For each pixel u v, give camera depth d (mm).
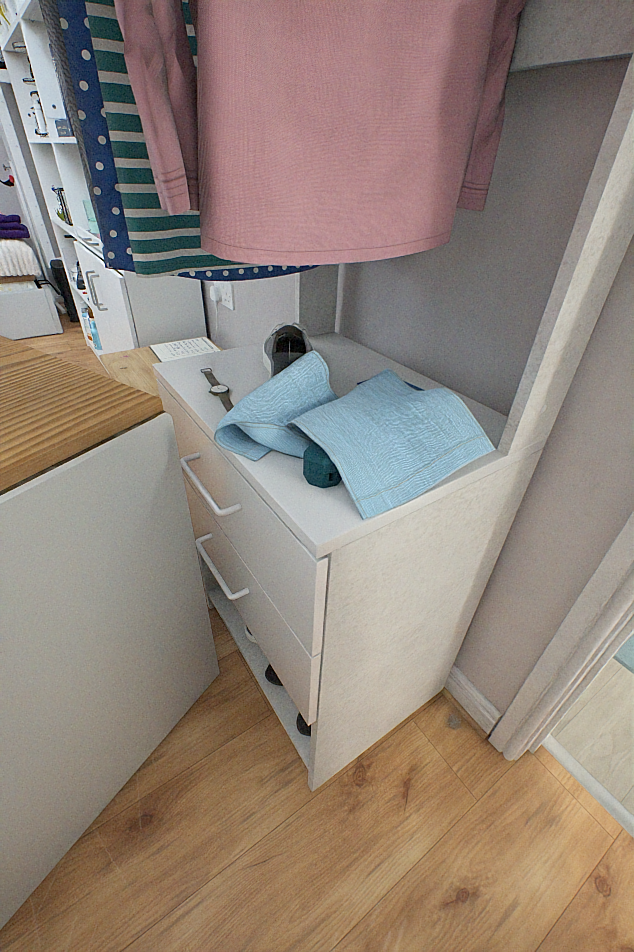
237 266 626
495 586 856
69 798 771
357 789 919
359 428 559
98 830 851
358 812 887
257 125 372
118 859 818
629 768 966
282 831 859
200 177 378
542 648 805
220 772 937
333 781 930
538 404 571
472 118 489
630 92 376
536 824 879
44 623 593
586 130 506
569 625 720
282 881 799
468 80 466
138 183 500
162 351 1485
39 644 598
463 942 744
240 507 635
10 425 579
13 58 2091
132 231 524
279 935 744
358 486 499
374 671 744
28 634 577
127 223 519
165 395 815
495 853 841
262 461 570
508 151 584
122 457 607
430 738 1004
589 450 619
